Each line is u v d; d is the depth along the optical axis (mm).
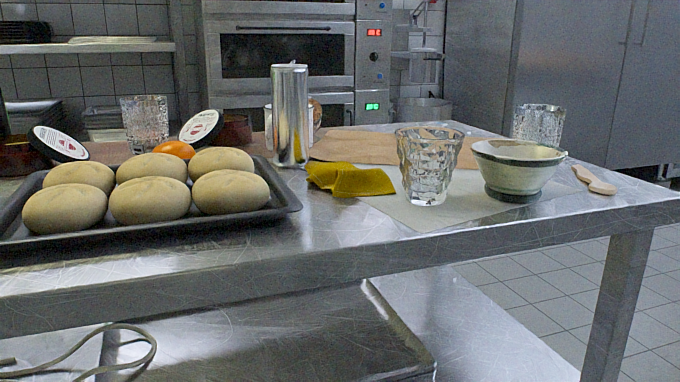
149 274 417
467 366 837
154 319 901
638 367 1596
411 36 2937
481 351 877
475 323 962
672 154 2983
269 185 632
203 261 442
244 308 945
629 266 672
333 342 843
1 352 857
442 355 866
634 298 698
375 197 614
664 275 2214
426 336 920
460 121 2907
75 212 480
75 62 2370
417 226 523
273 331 873
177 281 423
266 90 2140
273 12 2012
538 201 603
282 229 515
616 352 725
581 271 2253
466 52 2777
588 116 2646
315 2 2061
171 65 2527
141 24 2420
